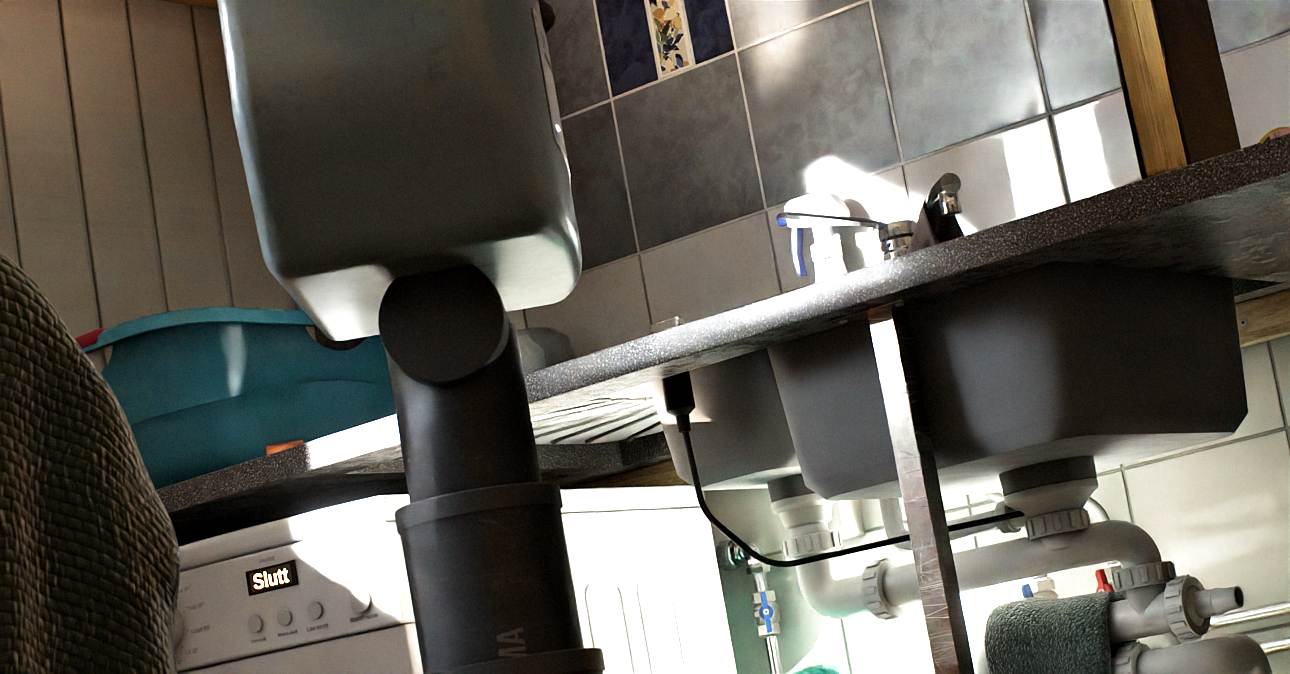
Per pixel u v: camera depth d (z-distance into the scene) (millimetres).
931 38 2910
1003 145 2846
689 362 2391
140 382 2929
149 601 1641
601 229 3218
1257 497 2637
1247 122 2654
